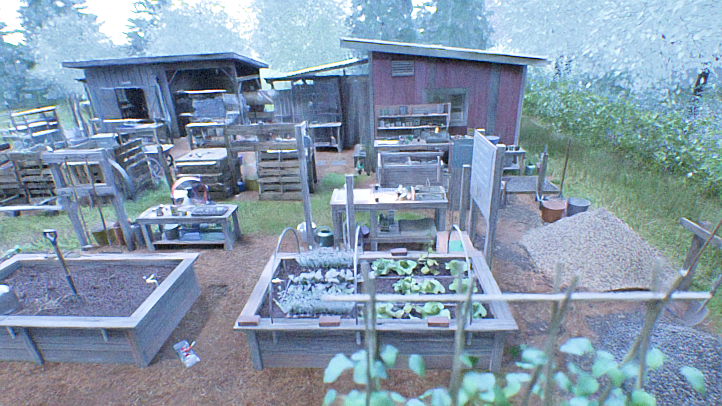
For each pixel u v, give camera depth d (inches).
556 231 212.24
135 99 662.62
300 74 450.41
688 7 398.61
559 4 657.65
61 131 487.61
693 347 125.80
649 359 46.40
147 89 549.61
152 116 566.65
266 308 149.68
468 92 337.11
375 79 337.70
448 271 168.60
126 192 327.47
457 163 349.30
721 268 186.44
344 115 465.92
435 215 236.24
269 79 426.90
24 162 320.10
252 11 1209.09
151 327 152.30
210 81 657.49
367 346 47.72
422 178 272.61
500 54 332.95
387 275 168.40
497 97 338.18
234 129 310.93
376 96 343.74
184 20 990.79
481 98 339.31
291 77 424.98
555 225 219.54
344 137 477.29
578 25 624.77
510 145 350.19
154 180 353.33
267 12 1240.26
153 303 149.58
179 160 311.52
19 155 313.19
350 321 134.90
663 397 121.24
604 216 199.46
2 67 1112.01
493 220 171.44
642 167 332.23
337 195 227.68
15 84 1172.63
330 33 965.82
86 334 144.58
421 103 344.07
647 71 446.54
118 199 227.50
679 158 298.73
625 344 143.37
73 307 157.18
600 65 490.42
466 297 44.49
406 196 216.96
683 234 225.54
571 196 293.36
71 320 141.33
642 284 180.61
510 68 327.61
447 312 138.25
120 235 245.09
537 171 347.78
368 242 221.74
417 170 270.34
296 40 931.90
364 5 1162.43
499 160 159.85
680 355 126.18
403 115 340.39
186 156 323.94
